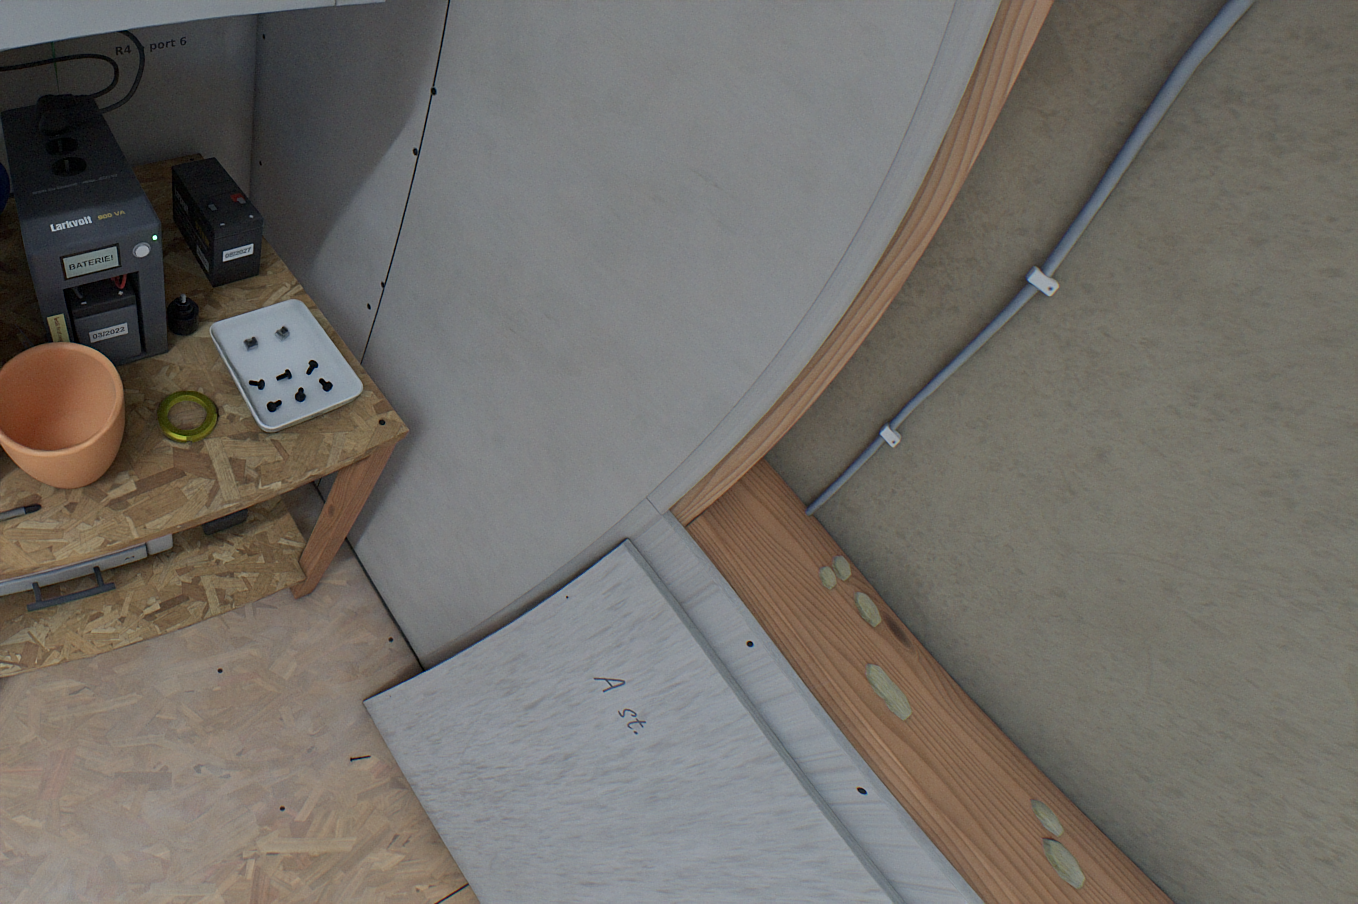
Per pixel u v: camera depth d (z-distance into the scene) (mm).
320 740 618
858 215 172
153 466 494
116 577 774
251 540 824
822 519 230
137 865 442
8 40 327
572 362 418
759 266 245
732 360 266
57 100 678
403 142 607
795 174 214
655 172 321
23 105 825
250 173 1049
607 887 179
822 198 196
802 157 208
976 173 125
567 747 320
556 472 441
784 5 200
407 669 704
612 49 336
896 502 161
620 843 200
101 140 627
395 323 687
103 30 346
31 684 710
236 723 657
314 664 735
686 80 283
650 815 192
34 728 642
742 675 194
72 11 332
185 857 455
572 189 399
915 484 148
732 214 263
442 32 509
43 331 639
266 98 917
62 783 562
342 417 530
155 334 584
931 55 112
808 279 208
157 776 581
